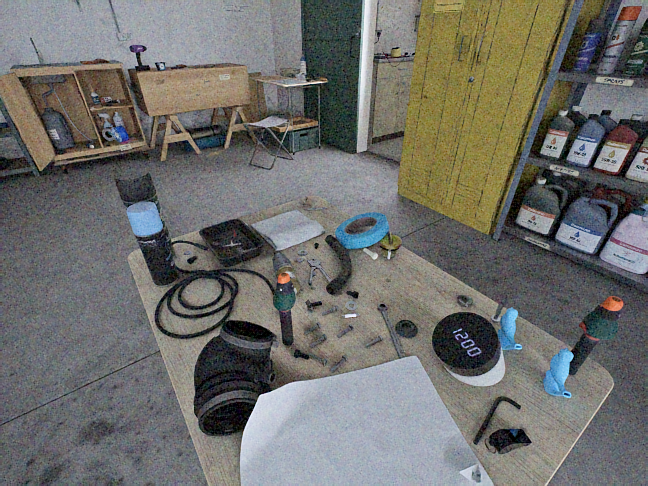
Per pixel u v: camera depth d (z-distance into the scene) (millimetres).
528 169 2002
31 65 2840
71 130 3281
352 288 647
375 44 3655
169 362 506
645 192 1401
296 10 3567
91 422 1118
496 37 1670
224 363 402
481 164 1960
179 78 3155
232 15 3741
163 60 3548
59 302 1617
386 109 3619
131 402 1177
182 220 2307
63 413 1145
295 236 782
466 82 1871
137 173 628
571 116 1702
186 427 1101
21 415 1146
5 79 2406
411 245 2013
